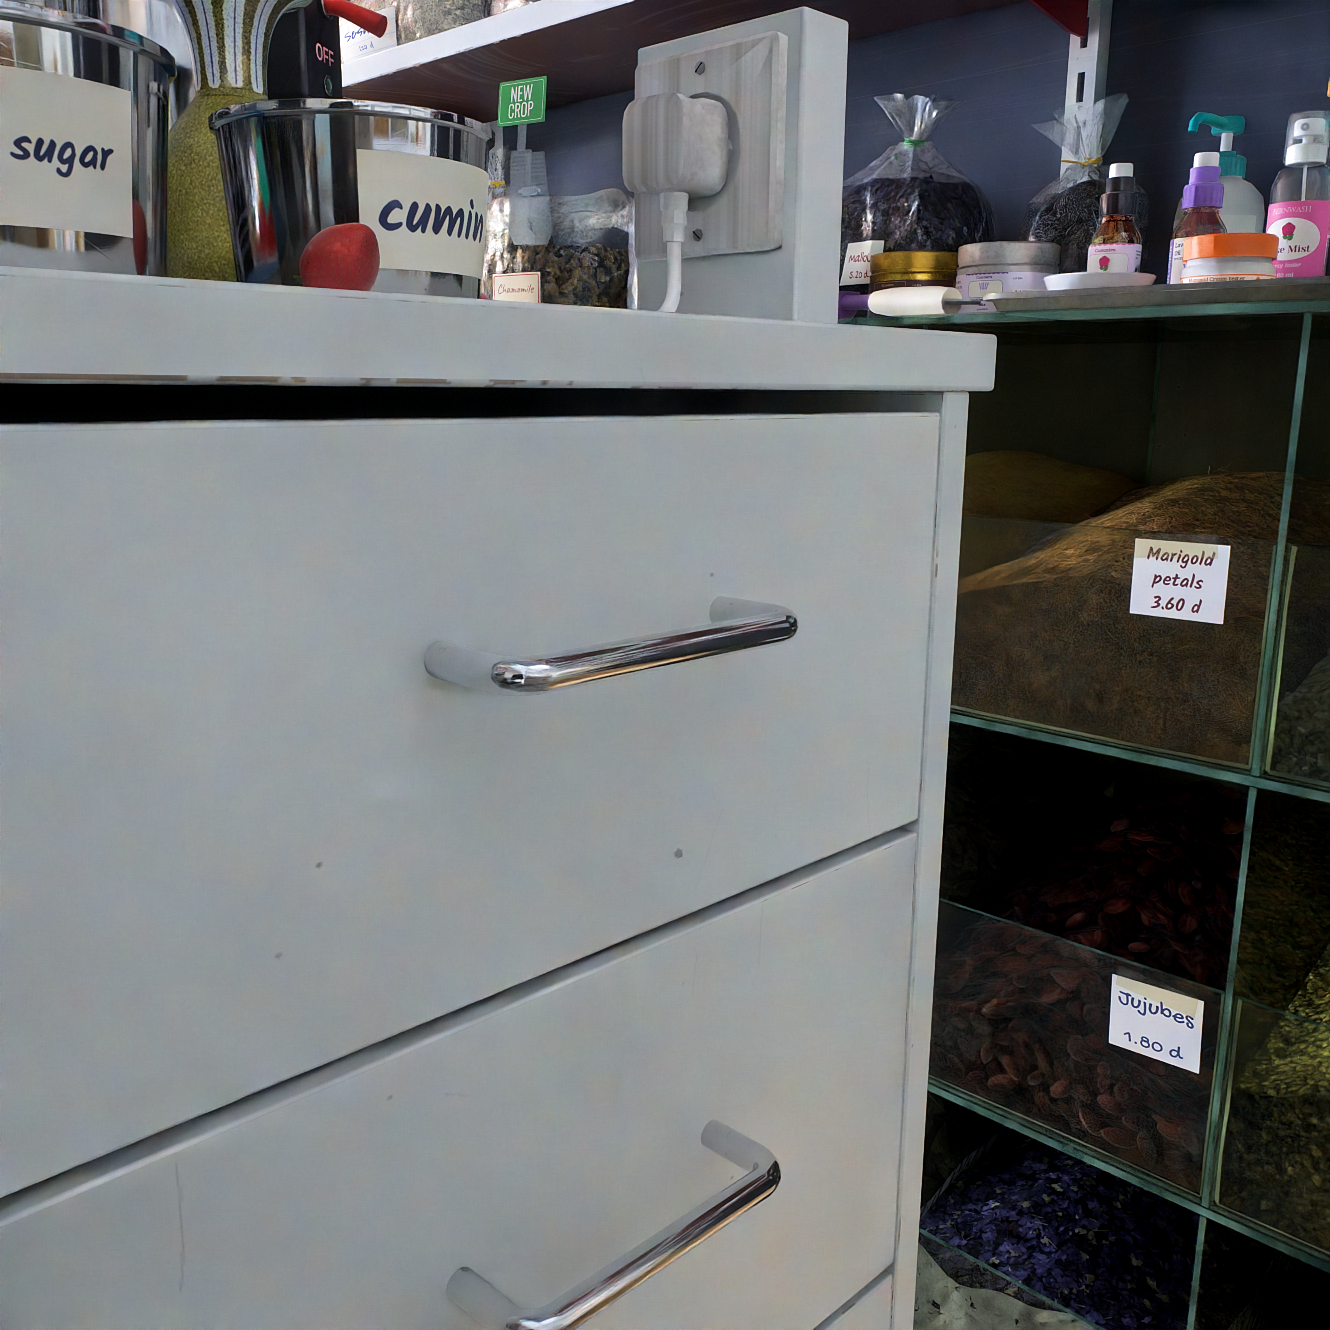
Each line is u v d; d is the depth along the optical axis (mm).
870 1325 558
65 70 309
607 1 1311
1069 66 1257
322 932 320
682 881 417
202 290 267
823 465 435
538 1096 385
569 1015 389
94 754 271
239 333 275
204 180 548
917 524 482
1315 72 1127
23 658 257
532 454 343
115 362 257
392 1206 351
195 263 558
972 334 482
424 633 327
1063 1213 1133
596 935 392
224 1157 310
